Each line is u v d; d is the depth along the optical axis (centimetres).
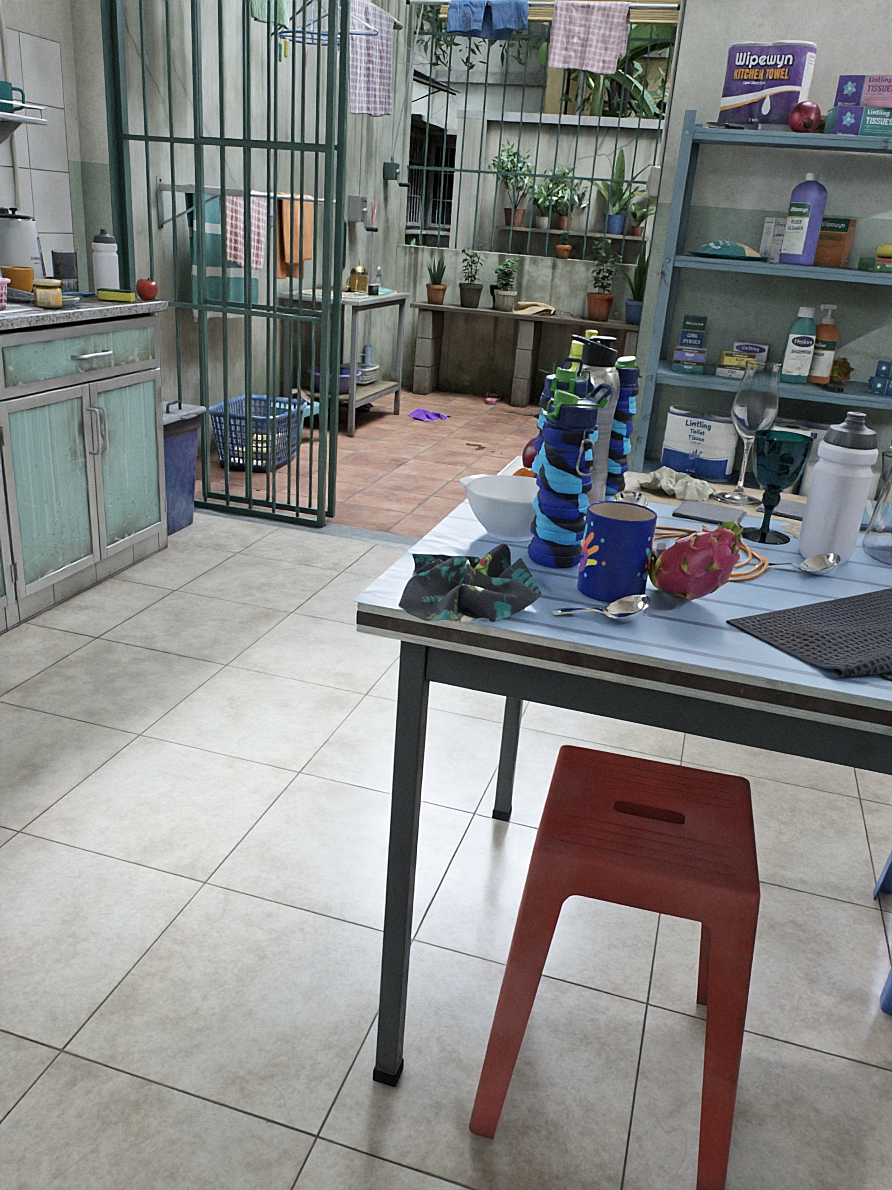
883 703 92.5
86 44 325.2
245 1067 136.5
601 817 122.7
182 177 401.4
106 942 157.2
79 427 275.2
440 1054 141.1
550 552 119.2
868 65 263.6
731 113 259.8
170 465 336.2
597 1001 153.1
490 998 152.0
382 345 663.8
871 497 276.0
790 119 246.4
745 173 281.1
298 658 261.0
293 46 320.1
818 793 216.2
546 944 118.5
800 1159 129.3
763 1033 149.4
